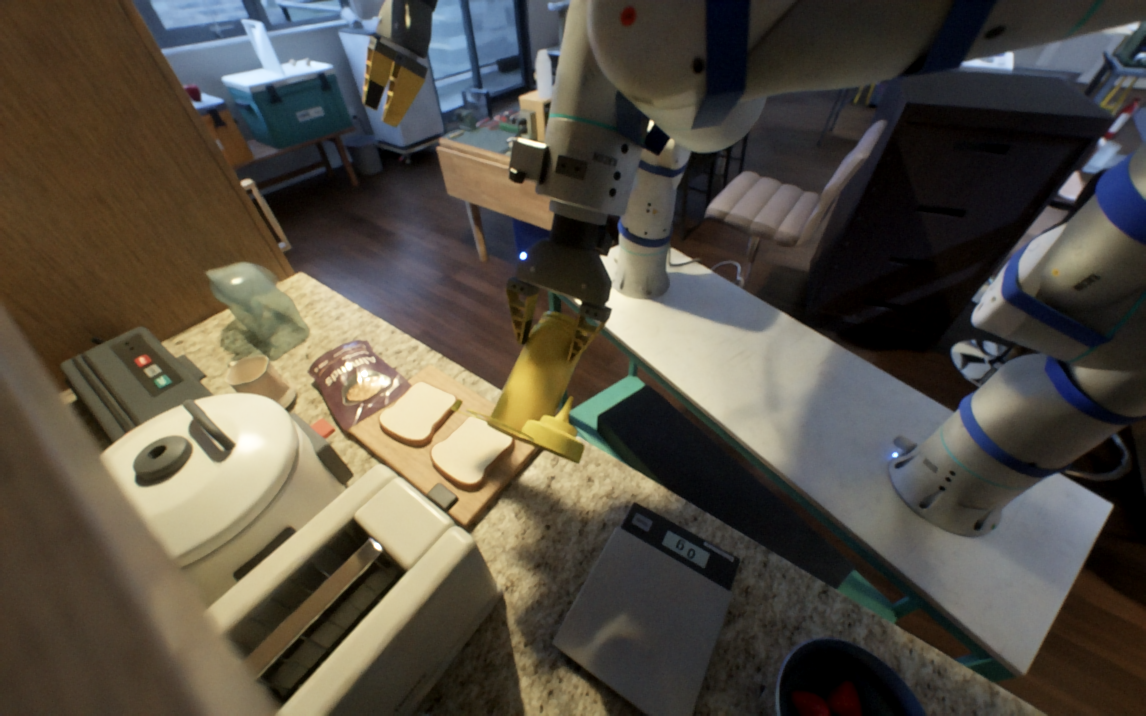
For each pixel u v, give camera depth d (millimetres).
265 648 373
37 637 57
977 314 518
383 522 450
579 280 455
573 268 454
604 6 242
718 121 306
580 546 608
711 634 513
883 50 226
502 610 554
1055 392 500
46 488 73
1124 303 424
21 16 640
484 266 2755
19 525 68
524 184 2048
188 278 933
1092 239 394
